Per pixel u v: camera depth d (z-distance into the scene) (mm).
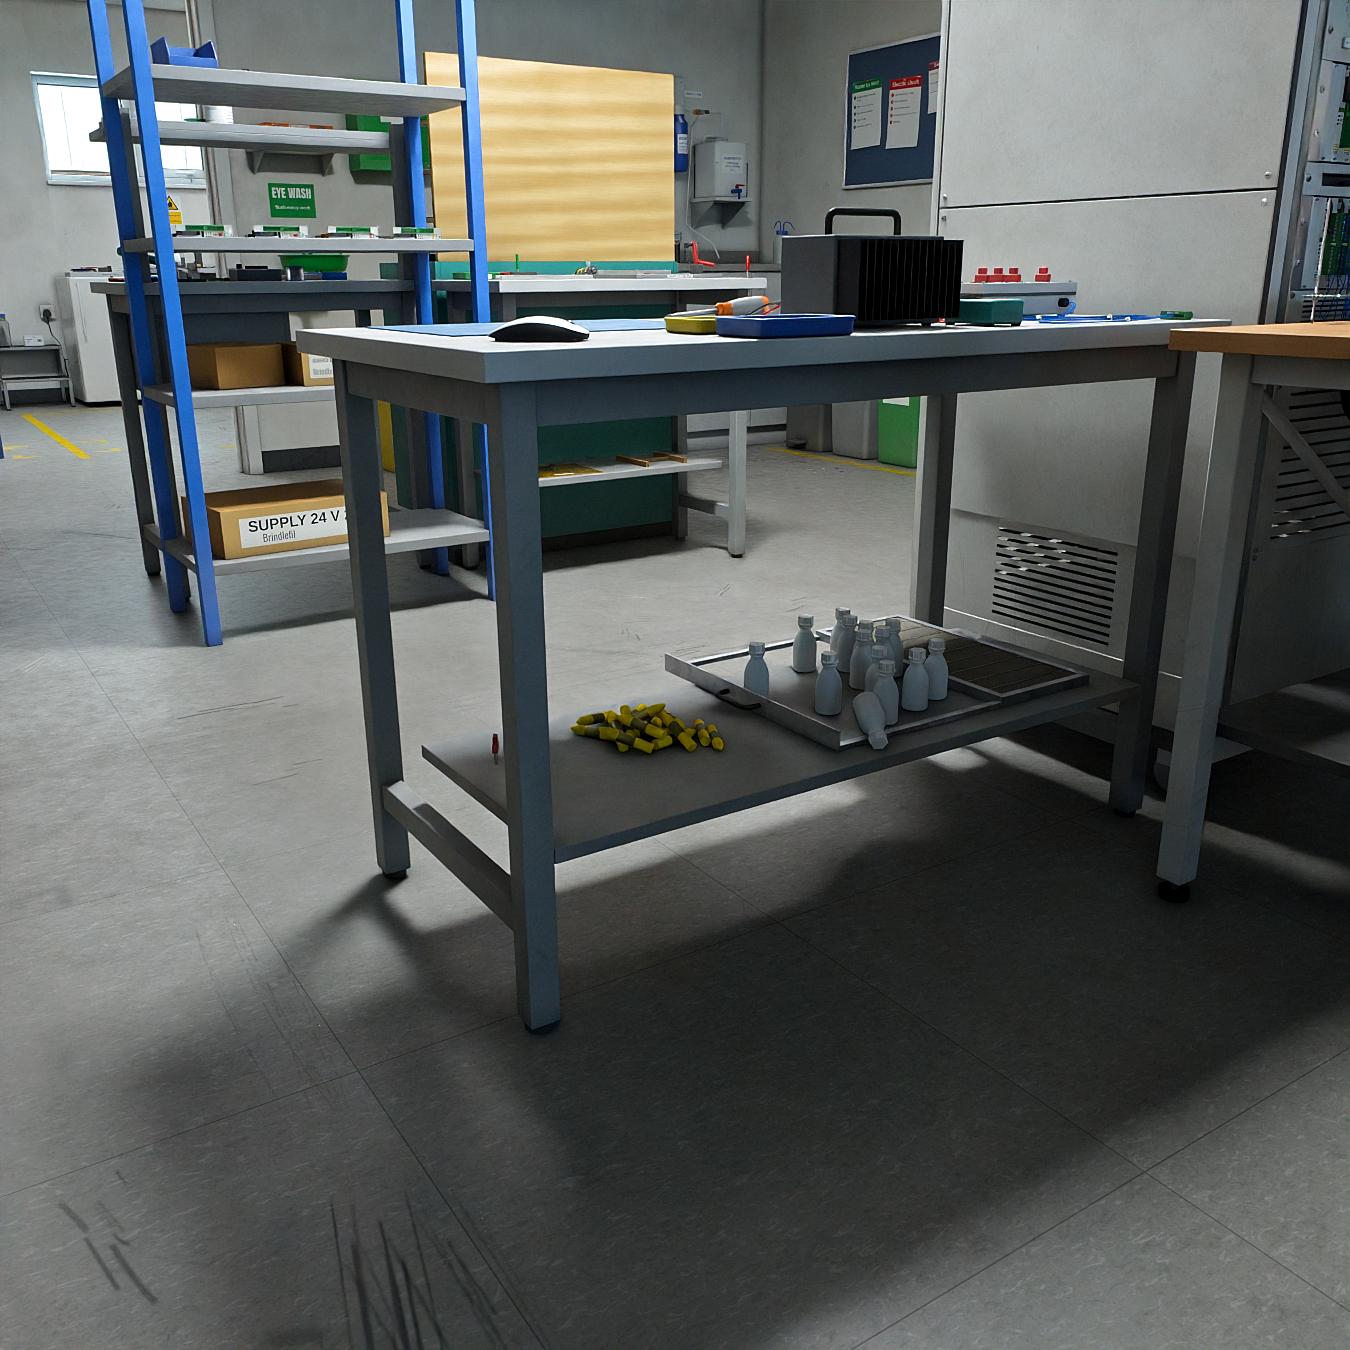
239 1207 1212
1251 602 1992
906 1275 1126
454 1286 1116
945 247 1596
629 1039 1473
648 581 3638
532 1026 1469
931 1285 1114
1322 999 1546
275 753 2354
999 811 2085
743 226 6703
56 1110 1354
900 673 2010
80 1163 1273
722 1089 1382
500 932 1713
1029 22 2059
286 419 5628
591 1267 1137
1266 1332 1063
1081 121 2009
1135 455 2035
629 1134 1311
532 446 1273
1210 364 1895
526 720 1354
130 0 2590
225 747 2385
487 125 3551
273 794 2169
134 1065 1430
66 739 2430
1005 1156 1276
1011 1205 1209
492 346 1267
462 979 1600
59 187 8449
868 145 5942
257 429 5555
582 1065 1425
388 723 1789
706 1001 1549
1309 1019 1505
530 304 3669
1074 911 1760
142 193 8735
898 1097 1367
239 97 2954
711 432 6291
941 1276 1124
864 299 1541
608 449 4046
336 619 3259
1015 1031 1484
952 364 1574
